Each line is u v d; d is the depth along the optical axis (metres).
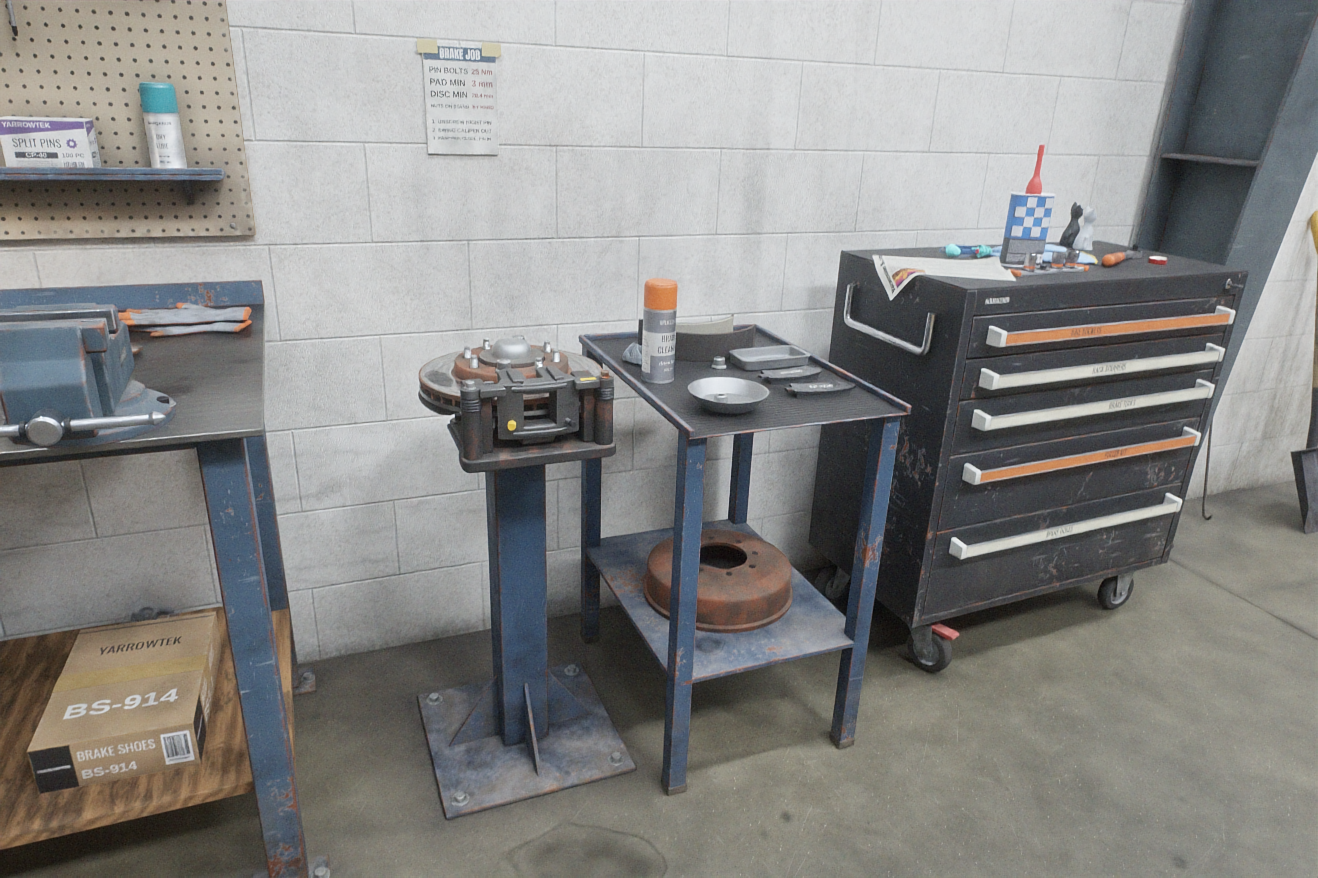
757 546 2.063
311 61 1.743
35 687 1.723
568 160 2.004
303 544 2.086
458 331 2.047
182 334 1.606
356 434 2.041
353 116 1.806
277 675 1.407
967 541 2.125
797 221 2.284
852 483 2.301
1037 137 2.480
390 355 2.007
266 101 1.738
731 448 2.457
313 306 1.906
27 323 1.007
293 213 1.827
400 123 1.844
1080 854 1.738
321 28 1.730
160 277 1.776
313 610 2.154
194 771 1.536
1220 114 2.535
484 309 2.052
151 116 1.600
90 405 1.019
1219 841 1.784
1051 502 2.204
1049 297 1.952
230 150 1.727
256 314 1.765
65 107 1.605
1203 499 3.183
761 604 1.901
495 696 1.924
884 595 2.234
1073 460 2.120
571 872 1.647
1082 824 1.810
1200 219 2.625
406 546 2.188
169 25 1.620
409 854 1.670
